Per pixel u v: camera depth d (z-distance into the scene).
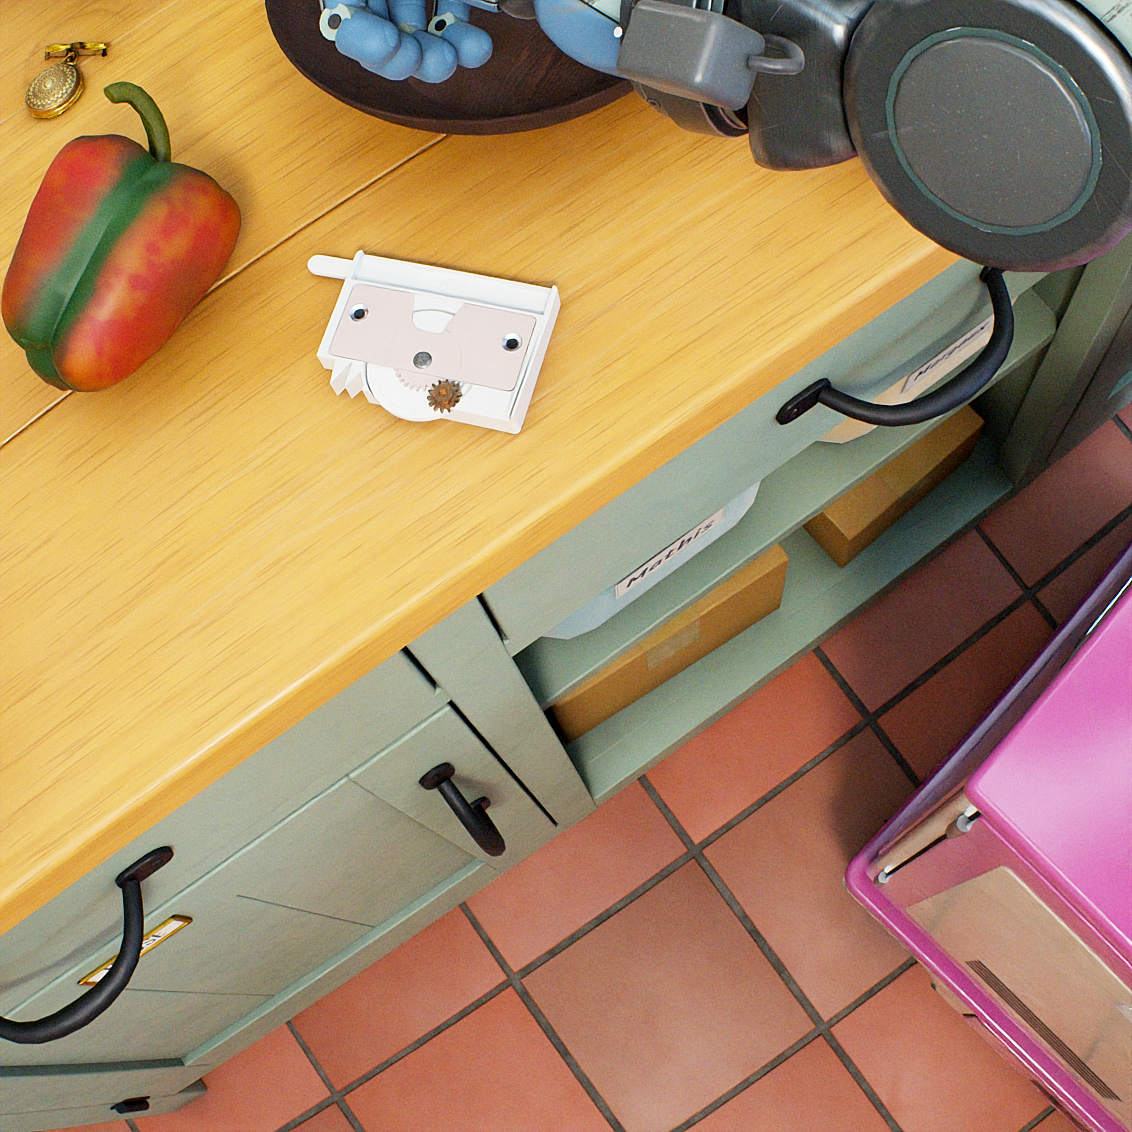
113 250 0.411
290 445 0.454
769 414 0.567
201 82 0.508
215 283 0.477
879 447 0.886
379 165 0.484
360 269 0.464
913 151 0.283
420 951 1.186
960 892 0.731
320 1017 1.177
